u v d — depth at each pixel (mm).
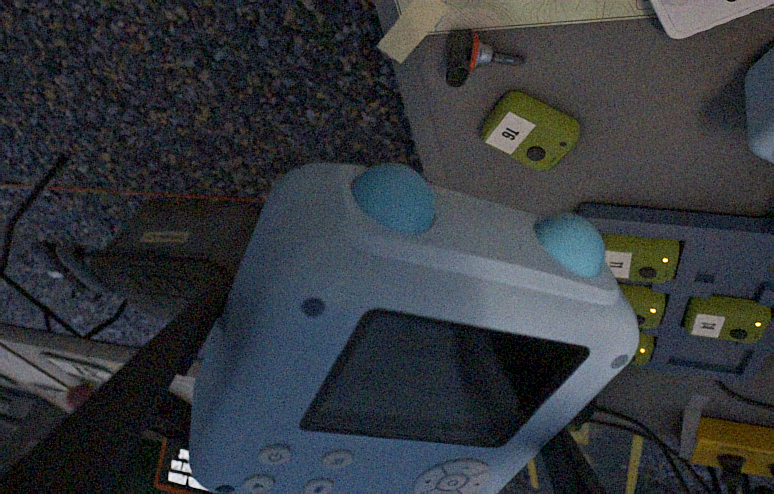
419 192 116
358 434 137
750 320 576
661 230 531
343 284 108
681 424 862
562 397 142
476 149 549
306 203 117
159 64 1700
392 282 112
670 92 445
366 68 1477
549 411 145
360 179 118
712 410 804
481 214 132
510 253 125
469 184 589
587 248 131
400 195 114
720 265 559
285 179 125
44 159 2293
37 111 2058
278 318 110
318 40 1452
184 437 1624
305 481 147
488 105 505
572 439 155
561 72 459
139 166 2137
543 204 581
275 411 126
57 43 1746
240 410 125
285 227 114
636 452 2857
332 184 120
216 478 140
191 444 145
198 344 126
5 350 1662
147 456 1997
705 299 591
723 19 368
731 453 807
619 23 415
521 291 124
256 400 123
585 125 492
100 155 2158
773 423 784
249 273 126
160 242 2092
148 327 3473
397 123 1615
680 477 814
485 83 488
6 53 1846
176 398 1518
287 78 1591
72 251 2800
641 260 553
